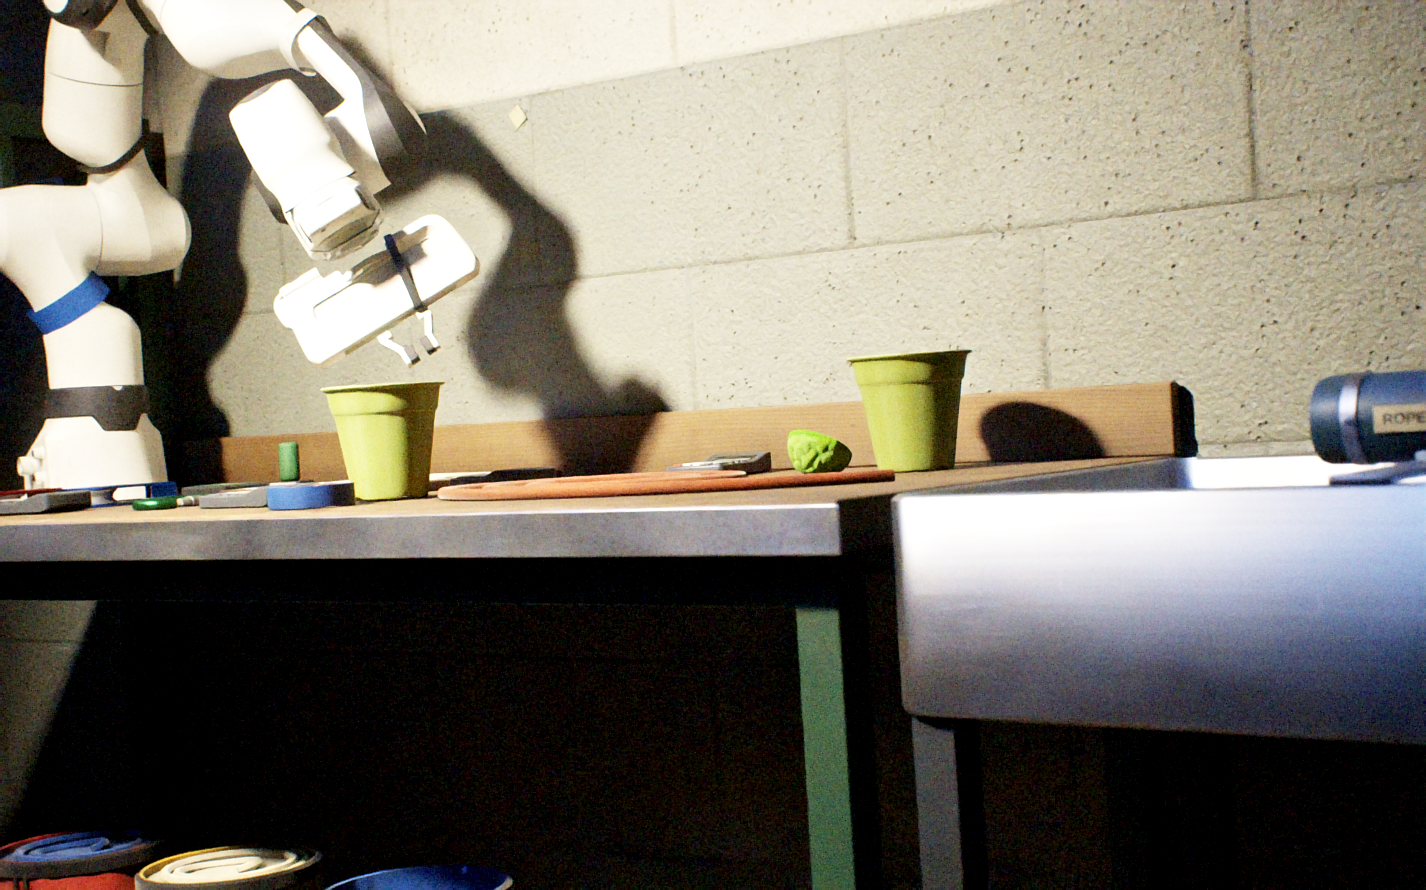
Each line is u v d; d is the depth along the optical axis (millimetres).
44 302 2538
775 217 2239
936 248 2121
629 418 2346
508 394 2486
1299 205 1895
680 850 2368
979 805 1504
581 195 2401
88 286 2539
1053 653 1416
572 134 2404
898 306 2152
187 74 2797
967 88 2090
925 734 1495
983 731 2119
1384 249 1851
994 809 2117
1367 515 1283
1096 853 2051
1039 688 1424
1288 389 1909
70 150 2513
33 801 3088
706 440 2282
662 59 2319
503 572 1752
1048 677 1419
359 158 2196
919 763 1499
